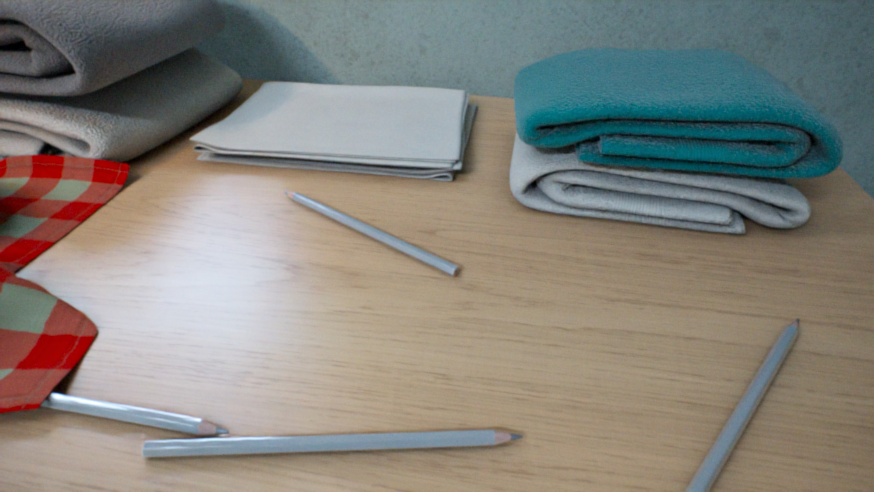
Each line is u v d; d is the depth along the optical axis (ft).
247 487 0.759
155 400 0.878
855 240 1.325
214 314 1.050
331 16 2.092
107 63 1.367
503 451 0.818
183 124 1.704
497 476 0.783
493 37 2.045
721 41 1.930
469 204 1.421
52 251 1.206
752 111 1.167
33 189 1.422
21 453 0.794
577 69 1.398
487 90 2.170
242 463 0.789
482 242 1.277
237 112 1.776
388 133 1.663
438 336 1.017
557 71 1.436
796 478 0.792
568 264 1.214
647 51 1.548
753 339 1.030
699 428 0.860
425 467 0.792
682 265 1.222
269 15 2.126
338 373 0.936
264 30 2.165
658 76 1.359
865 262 1.249
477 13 2.003
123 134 1.501
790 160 1.192
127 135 1.511
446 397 0.899
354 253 1.228
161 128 1.622
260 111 1.790
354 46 2.148
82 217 1.318
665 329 1.047
